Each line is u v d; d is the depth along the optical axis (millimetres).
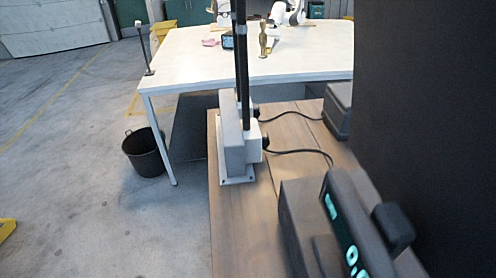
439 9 141
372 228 216
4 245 1409
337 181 266
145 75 1381
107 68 3894
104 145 2235
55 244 1408
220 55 1572
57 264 1303
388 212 219
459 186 160
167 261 1346
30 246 1397
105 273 1269
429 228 205
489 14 115
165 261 1345
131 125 2477
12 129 2566
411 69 187
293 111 834
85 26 4912
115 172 1944
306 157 666
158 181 1858
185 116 2139
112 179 1882
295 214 405
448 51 143
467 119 142
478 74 127
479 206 147
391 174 265
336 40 1776
